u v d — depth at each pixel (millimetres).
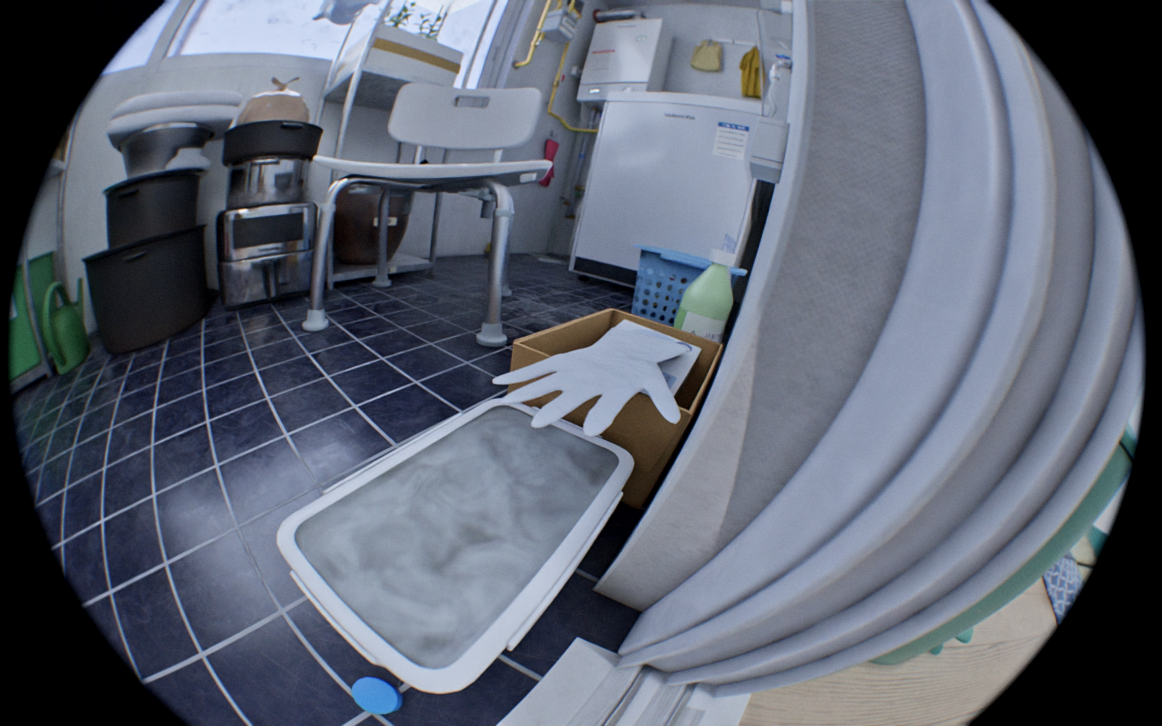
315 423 293
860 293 73
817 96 55
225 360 332
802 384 91
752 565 82
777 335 92
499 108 656
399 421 339
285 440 252
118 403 128
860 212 65
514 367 301
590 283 1310
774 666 78
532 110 631
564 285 1183
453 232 1410
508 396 187
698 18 1020
